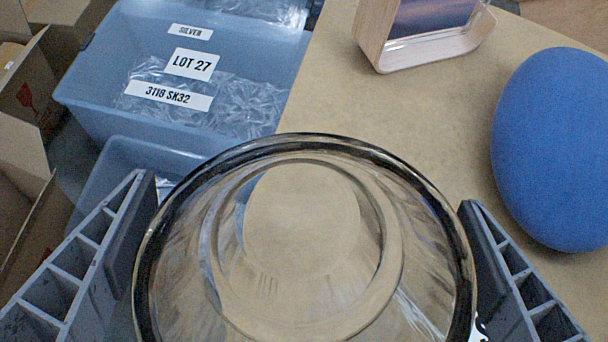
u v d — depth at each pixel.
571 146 0.265
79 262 0.081
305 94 0.340
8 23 0.964
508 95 0.312
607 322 0.276
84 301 0.067
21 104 1.031
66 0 1.117
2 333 0.059
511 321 0.079
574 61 0.299
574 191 0.259
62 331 0.060
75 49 1.163
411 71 0.368
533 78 0.303
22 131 0.697
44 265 0.070
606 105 0.271
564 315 0.076
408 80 0.362
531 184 0.275
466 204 0.105
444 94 0.360
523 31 0.425
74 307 0.064
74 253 0.079
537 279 0.084
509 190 0.288
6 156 0.767
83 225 0.081
